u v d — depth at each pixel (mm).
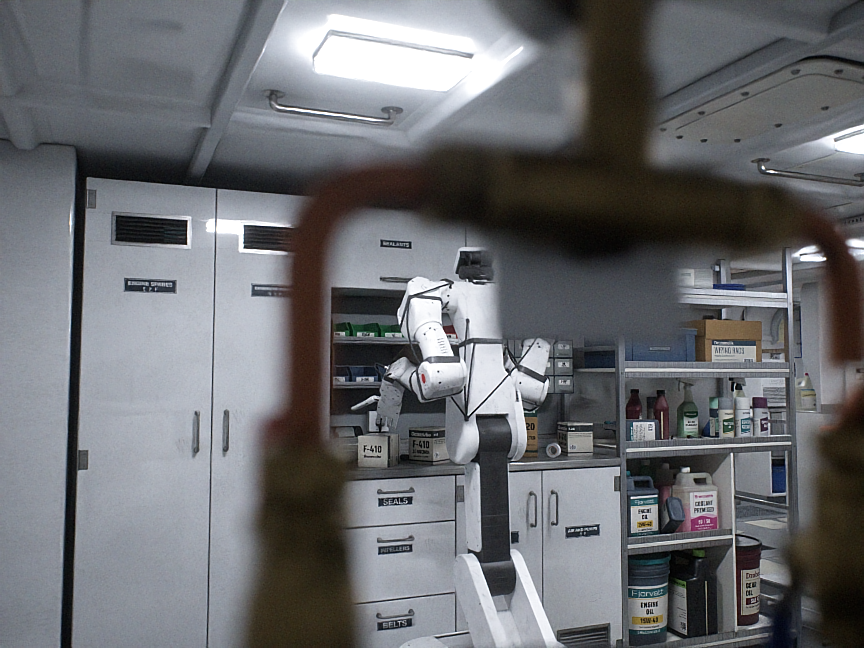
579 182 241
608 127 254
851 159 2624
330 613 203
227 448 2574
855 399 290
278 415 216
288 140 2415
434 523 2864
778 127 2208
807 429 5926
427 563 2844
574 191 241
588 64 260
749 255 287
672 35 1659
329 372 217
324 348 216
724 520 3475
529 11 280
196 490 2563
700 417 3971
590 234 250
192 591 2539
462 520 2907
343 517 208
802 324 5995
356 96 2029
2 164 2384
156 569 2501
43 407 2387
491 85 1848
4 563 2322
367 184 223
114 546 2459
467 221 234
